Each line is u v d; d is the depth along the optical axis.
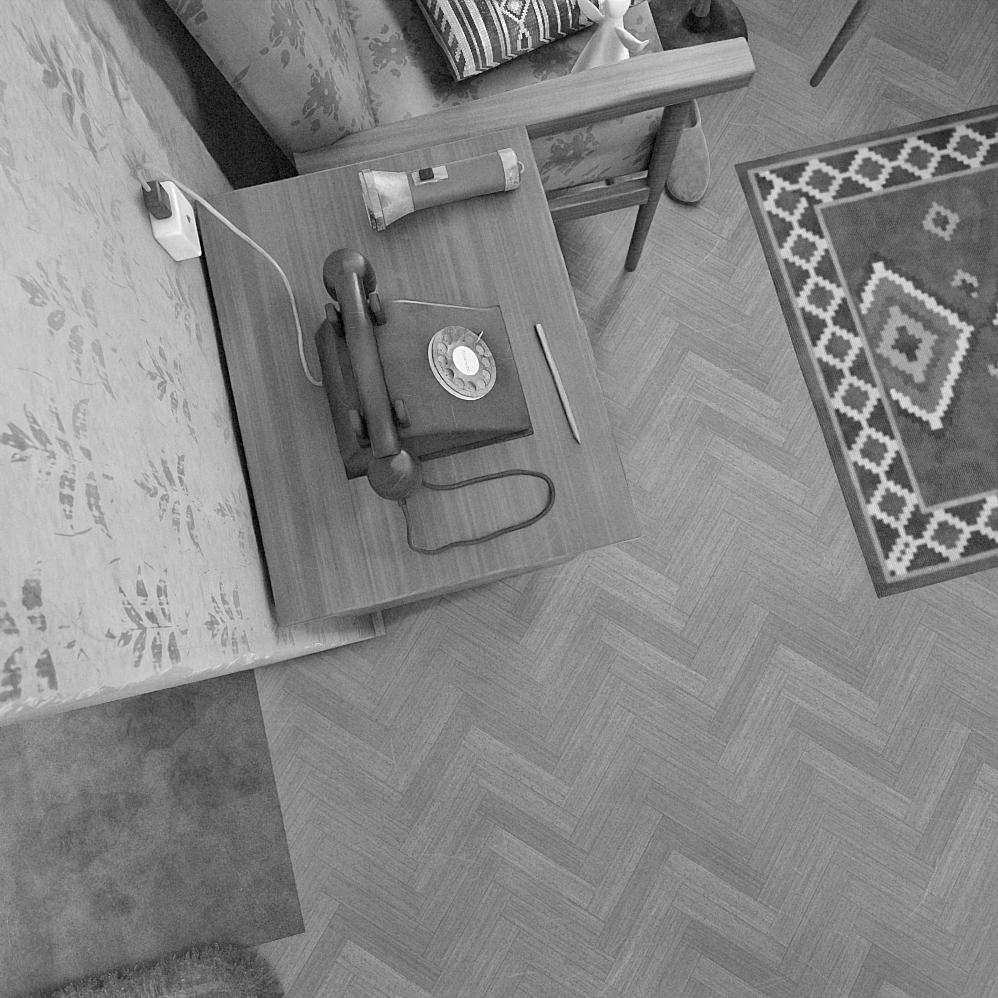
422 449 0.743
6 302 0.419
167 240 0.699
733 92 1.620
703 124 1.606
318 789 1.366
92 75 0.640
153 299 0.652
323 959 1.317
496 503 0.772
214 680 1.391
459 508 0.770
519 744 1.383
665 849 1.354
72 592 0.413
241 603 0.684
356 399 0.688
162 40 0.903
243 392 0.790
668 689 1.402
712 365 1.513
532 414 0.788
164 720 1.378
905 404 1.497
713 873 1.347
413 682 1.400
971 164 1.590
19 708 0.353
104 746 1.369
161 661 0.497
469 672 1.404
